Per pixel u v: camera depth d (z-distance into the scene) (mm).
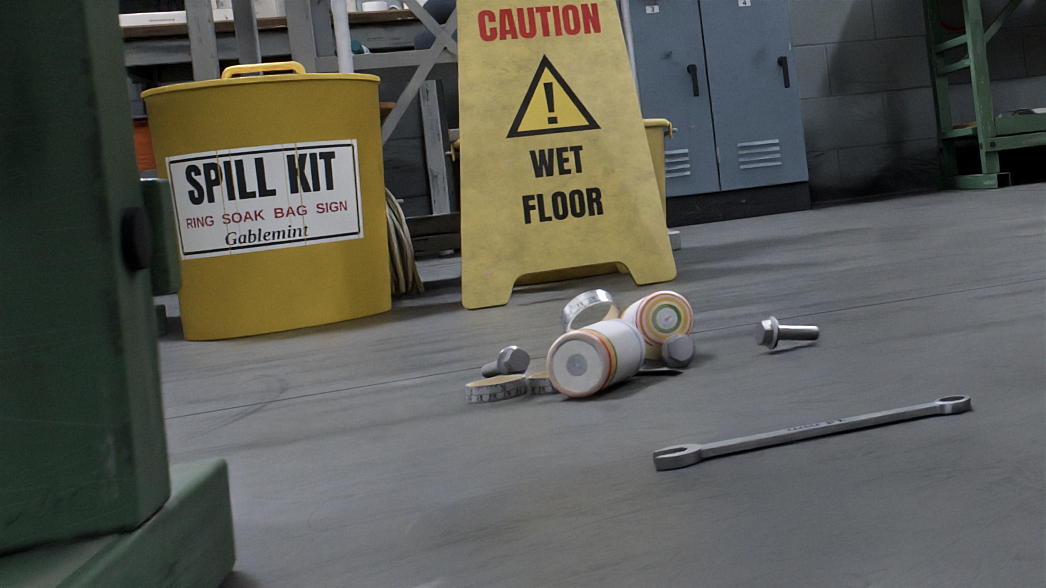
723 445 718
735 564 518
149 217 529
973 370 894
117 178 497
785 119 4591
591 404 949
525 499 677
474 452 824
